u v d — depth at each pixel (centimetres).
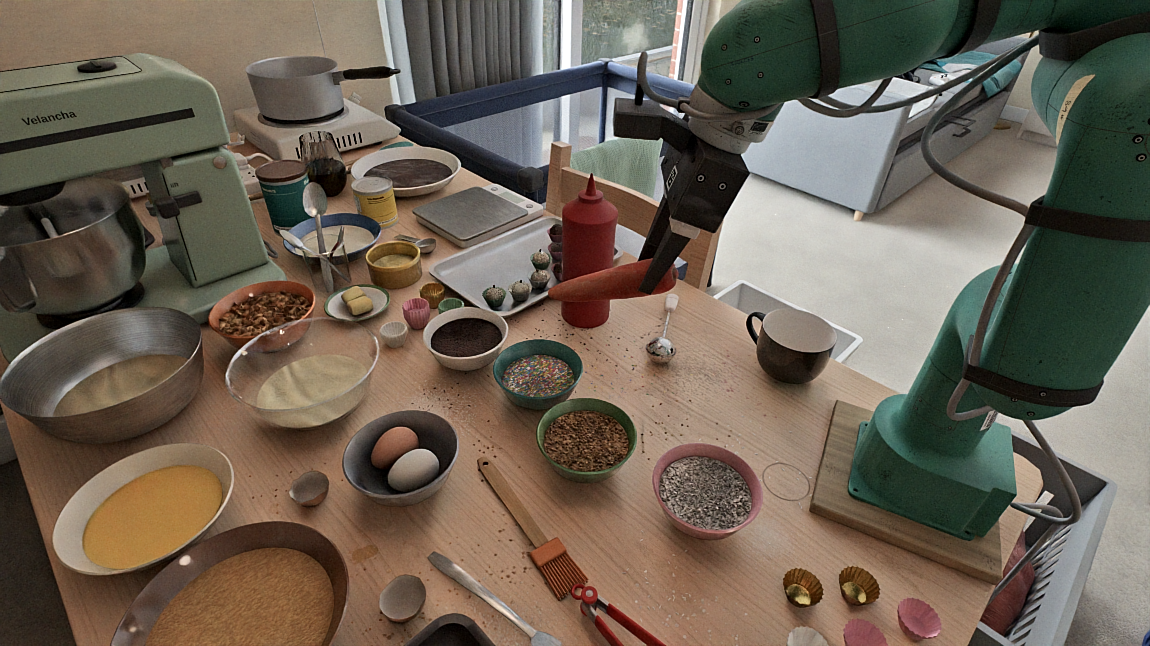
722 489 65.1
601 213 82.0
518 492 68.1
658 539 63.9
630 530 64.6
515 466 71.0
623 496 68.1
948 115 321.3
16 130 68.9
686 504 63.1
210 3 145.8
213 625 52.7
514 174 145.5
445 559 60.8
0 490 153.0
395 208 116.5
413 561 60.9
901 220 292.5
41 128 70.3
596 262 85.4
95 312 84.6
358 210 114.0
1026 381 44.1
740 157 52.8
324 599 54.8
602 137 247.3
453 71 193.0
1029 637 114.0
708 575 60.8
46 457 69.8
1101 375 42.6
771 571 61.4
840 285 243.8
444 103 186.7
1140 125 33.6
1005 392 45.2
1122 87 34.2
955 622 57.8
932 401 59.7
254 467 69.6
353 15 170.5
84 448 71.0
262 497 66.4
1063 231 37.7
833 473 69.6
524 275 104.0
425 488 61.4
